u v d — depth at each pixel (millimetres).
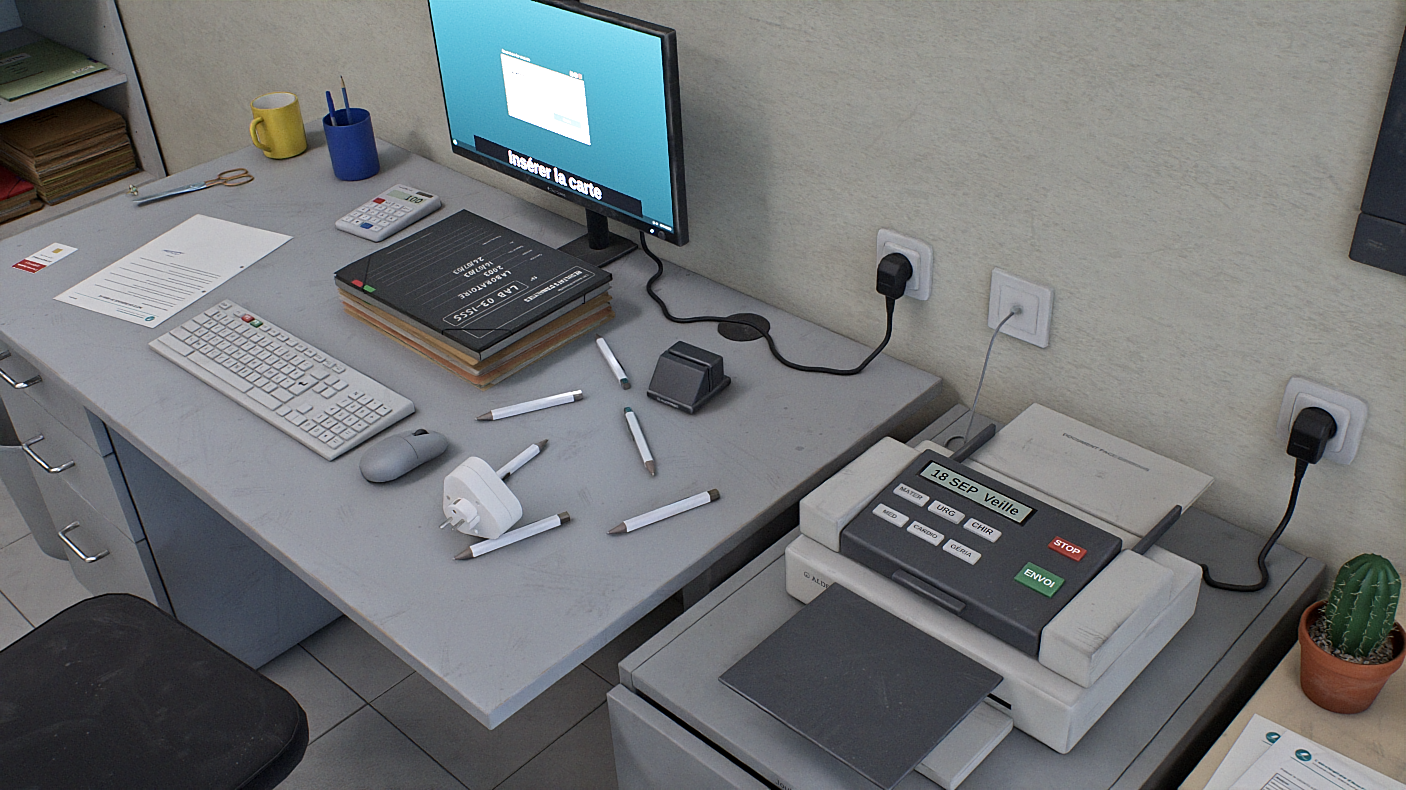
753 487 1585
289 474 1656
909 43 1574
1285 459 1470
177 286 2059
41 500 2578
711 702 1343
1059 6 1418
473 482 1491
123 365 1883
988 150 1563
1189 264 1446
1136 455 1510
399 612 1445
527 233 2138
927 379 1746
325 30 2482
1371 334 1339
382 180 2327
